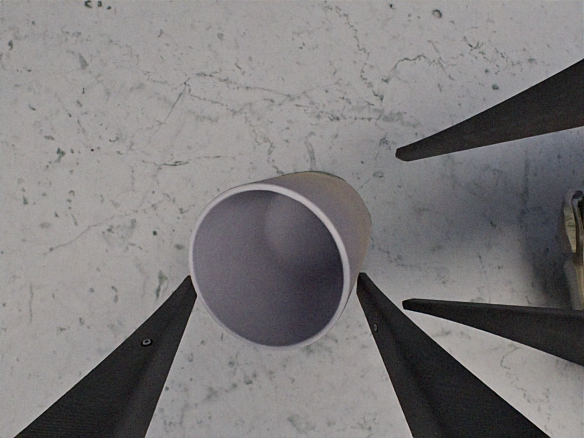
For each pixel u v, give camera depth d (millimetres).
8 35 287
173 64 286
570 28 296
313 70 288
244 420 252
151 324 113
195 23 291
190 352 257
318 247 209
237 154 277
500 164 280
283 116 282
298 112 283
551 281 268
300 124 281
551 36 295
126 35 289
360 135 281
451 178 278
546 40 294
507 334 112
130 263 265
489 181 278
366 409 254
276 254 214
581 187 278
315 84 286
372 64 289
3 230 266
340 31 292
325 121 282
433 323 263
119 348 101
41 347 256
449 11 297
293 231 213
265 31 291
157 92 283
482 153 281
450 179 277
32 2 291
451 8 297
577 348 99
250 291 171
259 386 255
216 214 143
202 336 259
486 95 287
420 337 106
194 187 273
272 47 290
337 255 206
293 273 210
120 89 283
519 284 267
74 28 289
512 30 295
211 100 283
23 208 269
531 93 111
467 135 125
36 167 273
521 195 277
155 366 101
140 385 90
